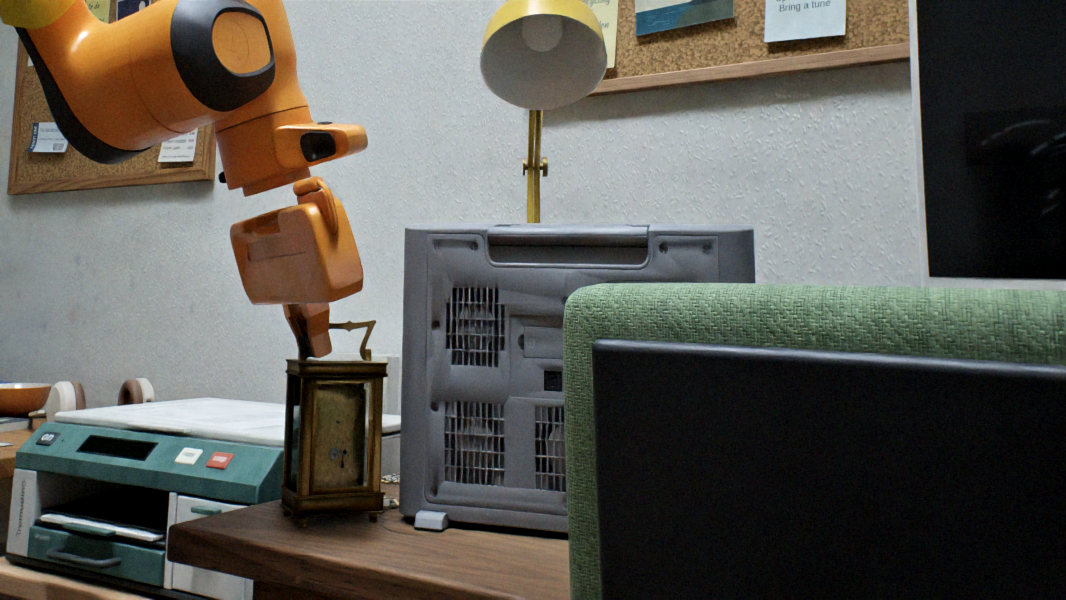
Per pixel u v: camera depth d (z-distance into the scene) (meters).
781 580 0.451
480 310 0.855
